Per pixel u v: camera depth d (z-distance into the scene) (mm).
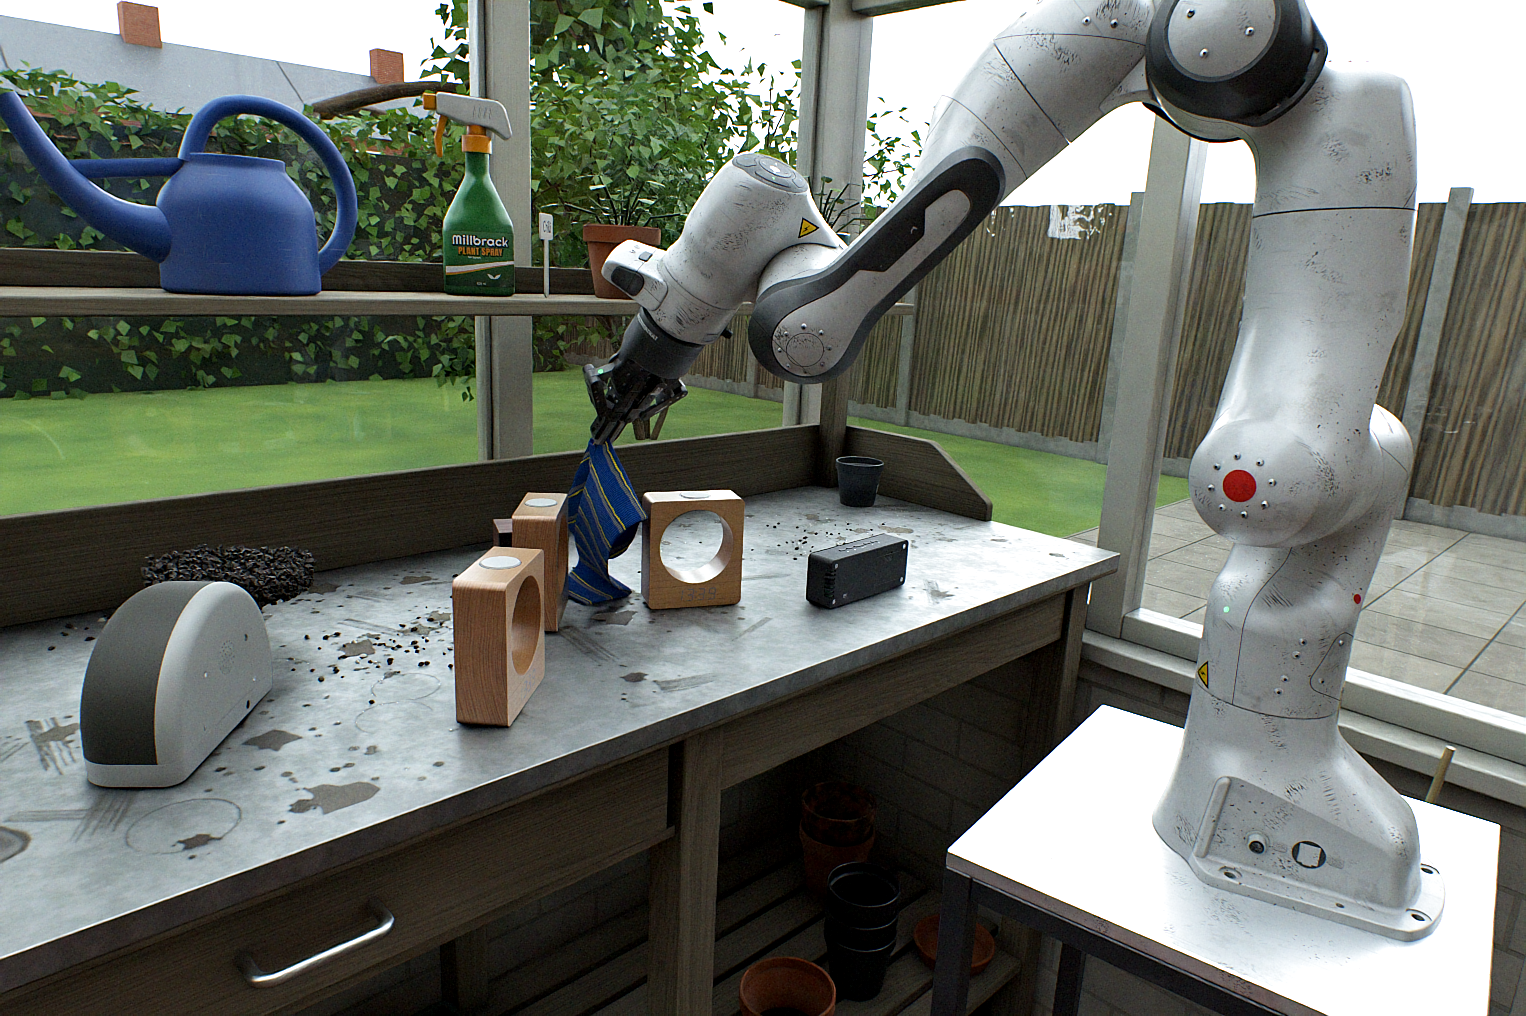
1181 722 1431
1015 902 794
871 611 1134
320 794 702
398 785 719
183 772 704
